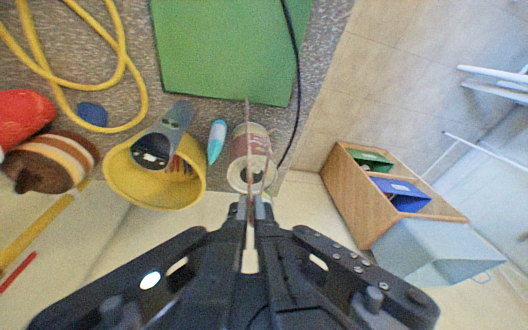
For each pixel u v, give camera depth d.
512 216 1.389
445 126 1.471
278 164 0.396
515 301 1.091
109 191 0.774
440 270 1.071
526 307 1.076
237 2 0.217
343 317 0.054
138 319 0.061
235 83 0.273
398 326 0.058
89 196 0.660
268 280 0.059
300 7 0.225
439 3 0.963
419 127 1.452
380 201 0.987
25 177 0.261
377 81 1.190
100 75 0.260
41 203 0.486
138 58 0.252
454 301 0.994
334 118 1.329
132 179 0.331
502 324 0.956
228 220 0.101
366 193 1.089
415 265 0.802
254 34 0.238
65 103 0.265
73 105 0.281
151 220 0.945
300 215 1.224
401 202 1.320
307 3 0.224
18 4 0.203
